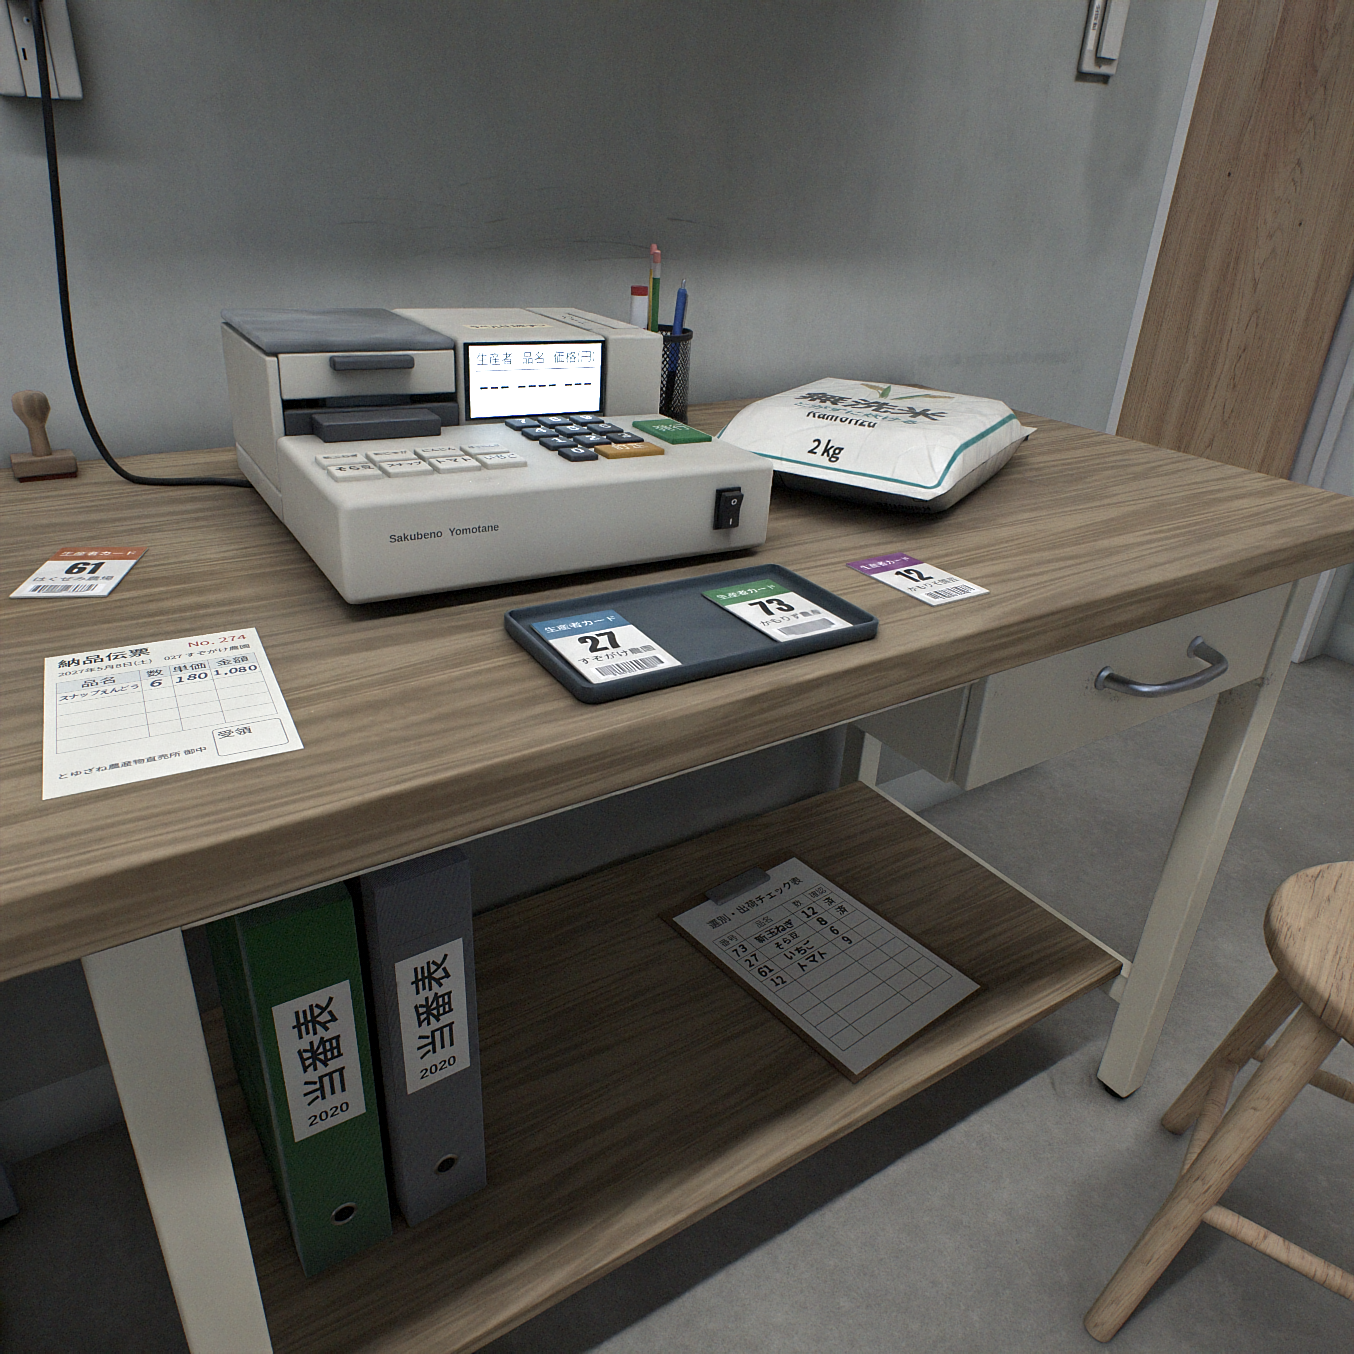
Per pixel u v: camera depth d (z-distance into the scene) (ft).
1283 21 7.081
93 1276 3.323
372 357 2.248
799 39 3.608
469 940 2.568
